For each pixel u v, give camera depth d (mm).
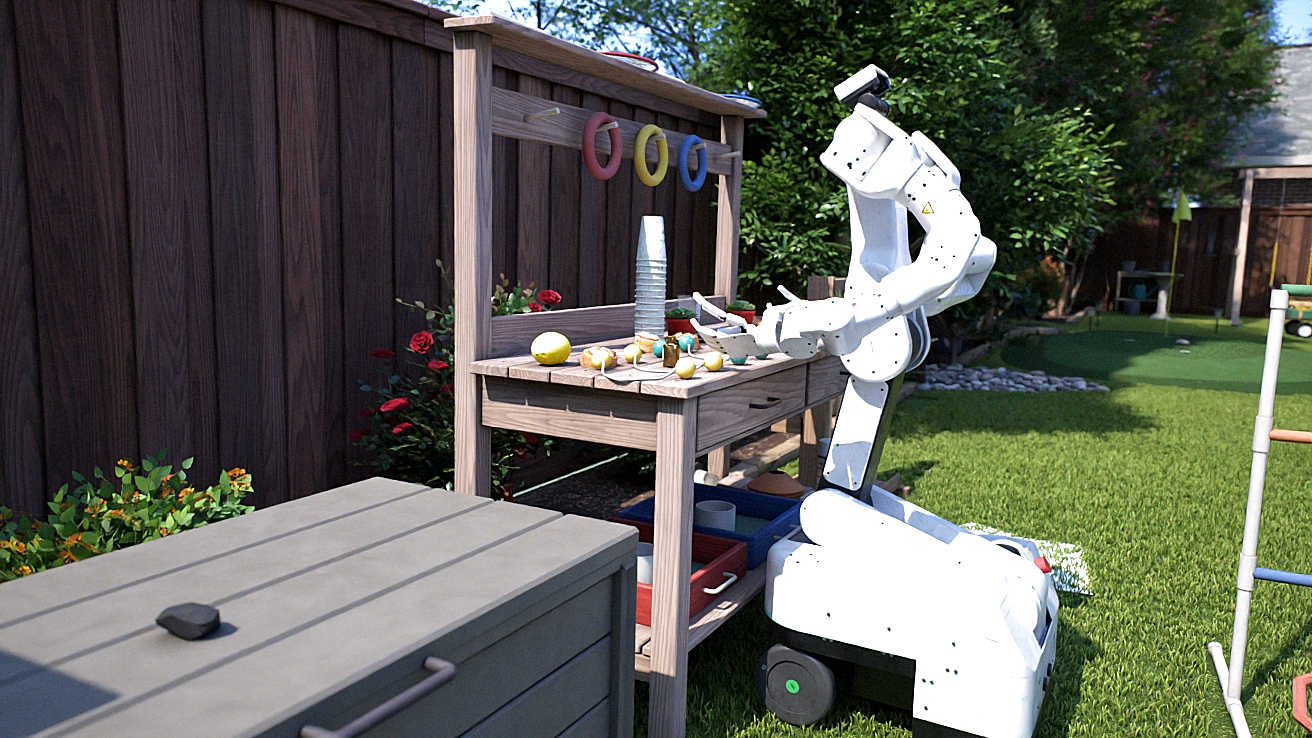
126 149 2394
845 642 2022
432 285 3435
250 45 2693
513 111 2140
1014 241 5028
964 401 6475
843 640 2020
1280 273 15681
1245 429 5807
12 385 2229
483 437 2128
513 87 3744
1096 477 4484
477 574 1333
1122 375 7992
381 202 3180
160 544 1428
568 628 1427
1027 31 6633
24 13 2167
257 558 1377
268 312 2821
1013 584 1998
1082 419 5936
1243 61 13468
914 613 1939
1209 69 13727
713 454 3364
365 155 3077
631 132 2607
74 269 2305
